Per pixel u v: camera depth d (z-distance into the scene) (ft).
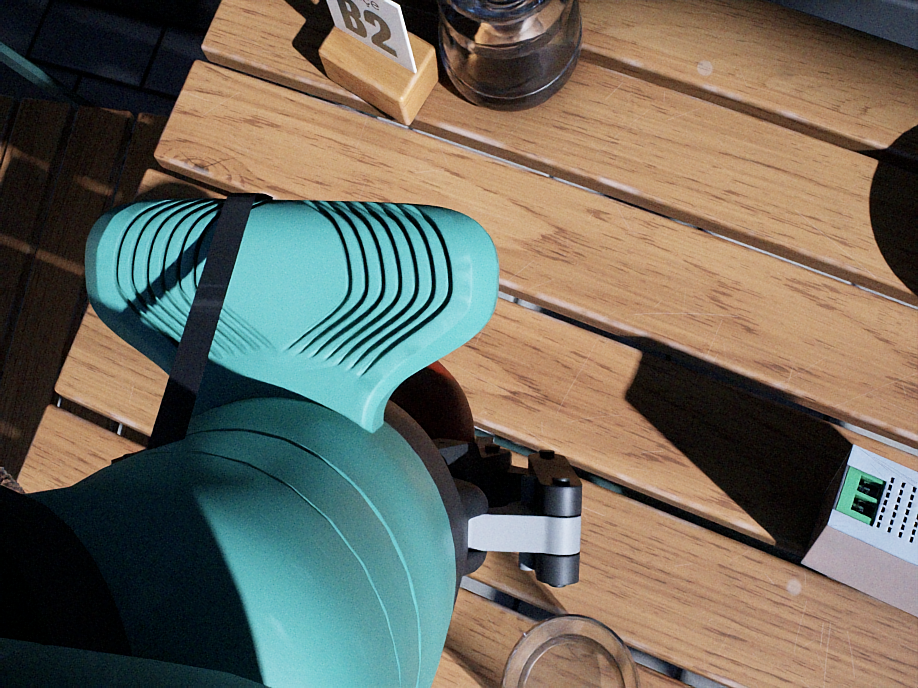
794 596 1.674
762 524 1.709
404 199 1.935
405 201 1.934
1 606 0.418
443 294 0.714
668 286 1.831
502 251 1.885
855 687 1.626
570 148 1.920
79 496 0.461
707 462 1.746
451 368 1.842
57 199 3.029
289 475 0.558
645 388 1.791
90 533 0.445
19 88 4.940
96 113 3.087
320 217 0.723
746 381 1.802
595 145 1.915
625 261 1.852
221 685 0.249
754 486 1.726
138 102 4.831
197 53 4.859
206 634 0.441
